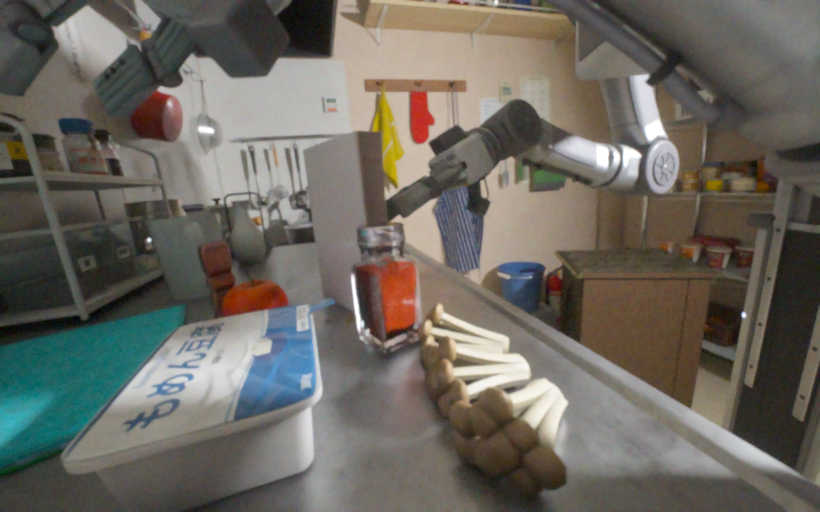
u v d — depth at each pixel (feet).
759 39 0.281
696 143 5.568
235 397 0.461
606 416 0.566
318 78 4.840
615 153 1.625
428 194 1.144
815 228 1.015
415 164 5.559
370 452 0.531
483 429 0.456
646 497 0.416
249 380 0.503
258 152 4.811
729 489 0.415
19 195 1.509
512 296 5.733
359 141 0.906
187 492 0.430
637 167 1.702
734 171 4.768
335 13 3.557
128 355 0.897
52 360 0.899
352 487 0.469
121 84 0.611
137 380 0.521
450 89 5.422
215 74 4.448
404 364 0.792
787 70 0.282
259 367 0.540
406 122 5.369
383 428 0.584
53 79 1.801
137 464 0.394
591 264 4.247
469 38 5.382
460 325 0.791
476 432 0.466
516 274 5.515
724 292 5.458
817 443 1.034
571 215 6.735
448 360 0.614
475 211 1.446
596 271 3.930
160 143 3.022
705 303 3.679
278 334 0.664
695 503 0.402
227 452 0.435
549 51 5.848
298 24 4.516
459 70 5.445
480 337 0.783
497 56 5.585
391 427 0.585
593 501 0.418
